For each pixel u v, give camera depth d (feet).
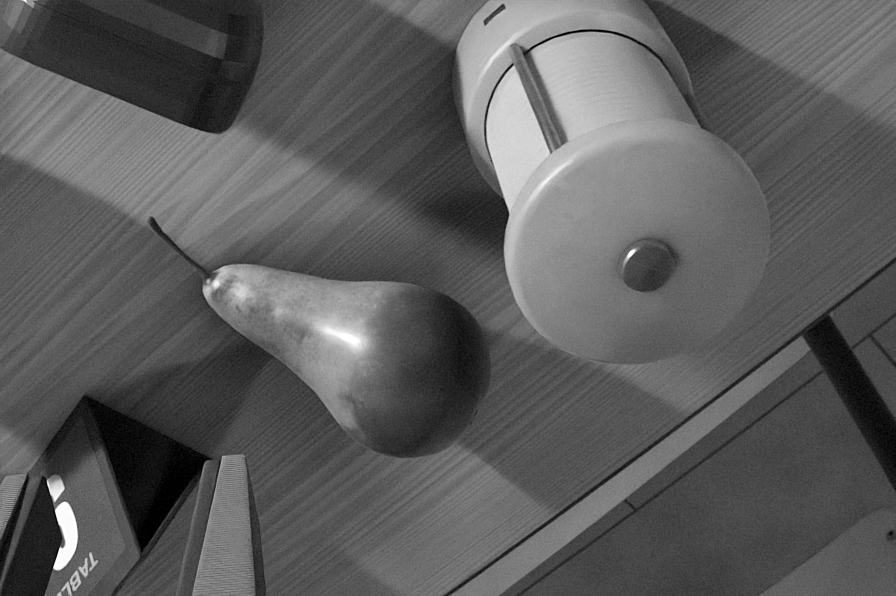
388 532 2.426
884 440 2.918
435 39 2.005
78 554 2.227
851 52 1.972
